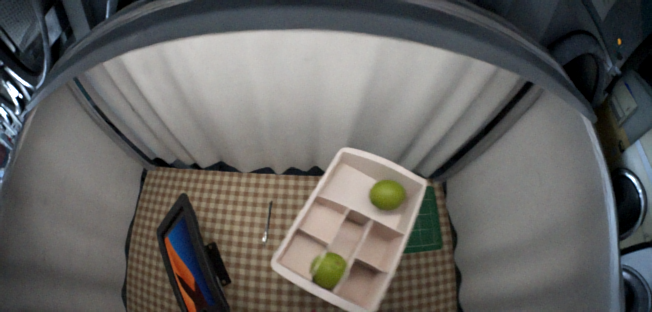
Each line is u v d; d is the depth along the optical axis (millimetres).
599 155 110
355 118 439
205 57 302
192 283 386
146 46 104
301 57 317
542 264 238
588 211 137
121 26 103
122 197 506
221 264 522
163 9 106
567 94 111
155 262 495
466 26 108
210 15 95
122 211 499
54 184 206
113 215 457
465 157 540
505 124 378
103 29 168
